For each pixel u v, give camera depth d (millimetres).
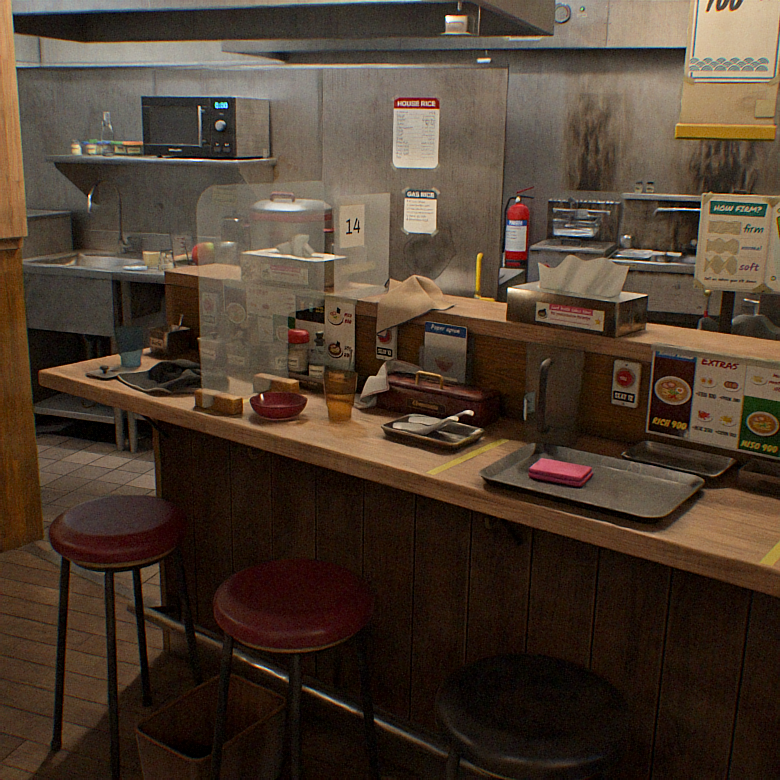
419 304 2121
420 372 2004
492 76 4125
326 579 1933
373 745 2004
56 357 4957
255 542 2506
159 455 2670
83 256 4908
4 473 3404
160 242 4858
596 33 5252
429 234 4388
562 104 6220
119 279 4298
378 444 1840
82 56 7337
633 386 1831
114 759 2186
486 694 1547
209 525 2607
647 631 1863
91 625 2969
